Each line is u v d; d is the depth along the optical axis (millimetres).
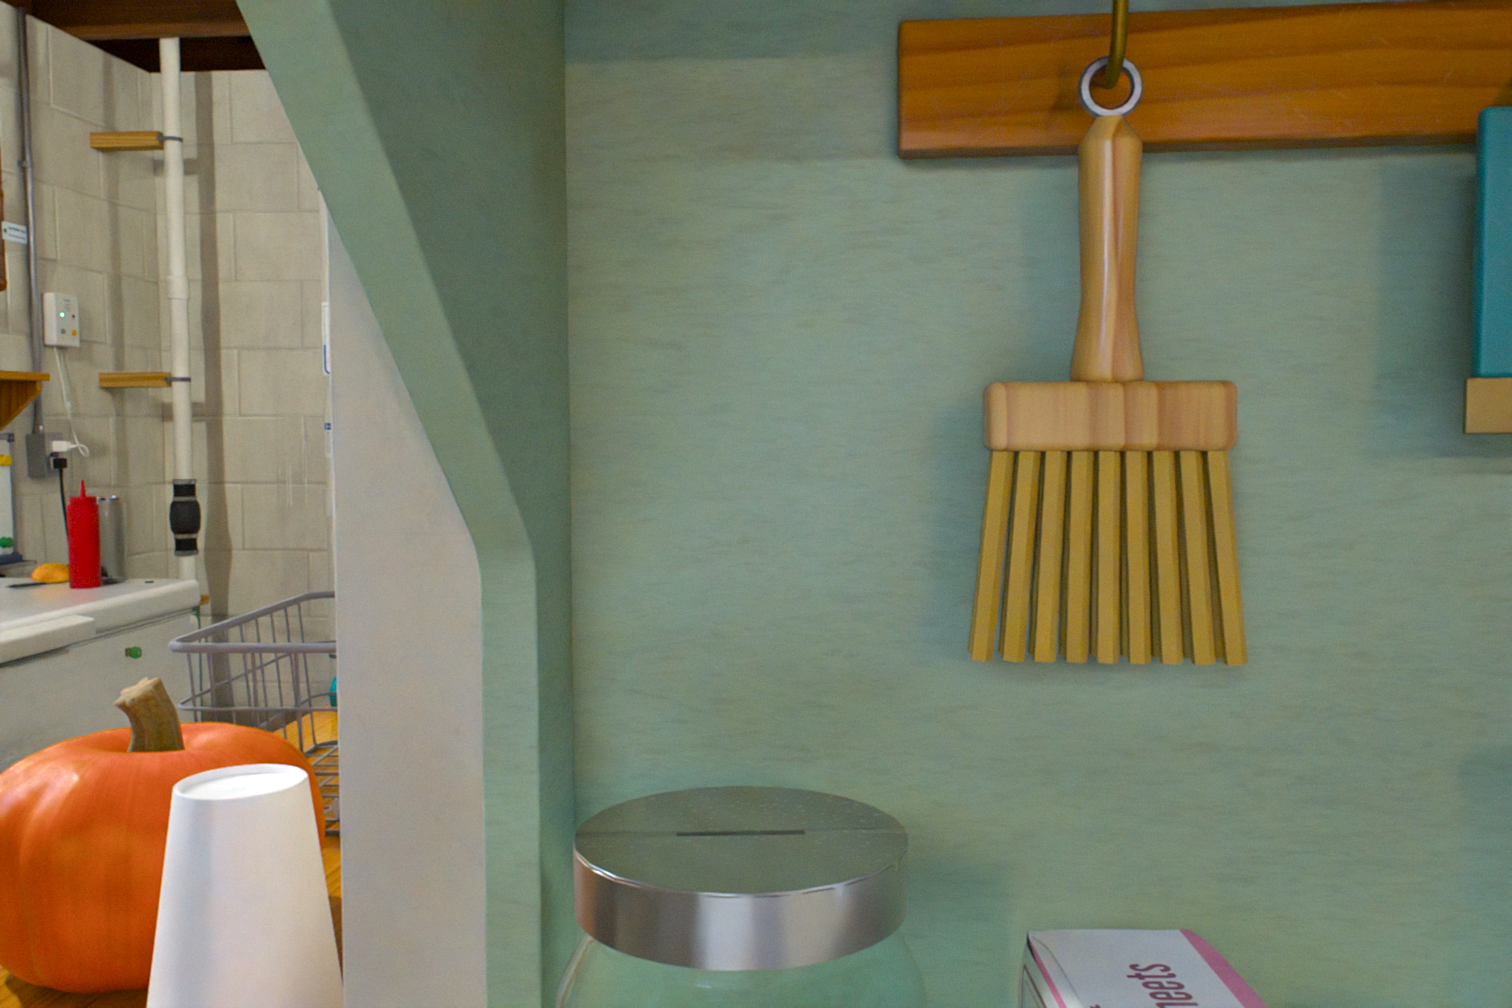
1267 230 403
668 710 432
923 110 396
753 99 417
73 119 3419
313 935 559
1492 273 356
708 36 417
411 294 300
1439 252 398
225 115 3758
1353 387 403
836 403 420
